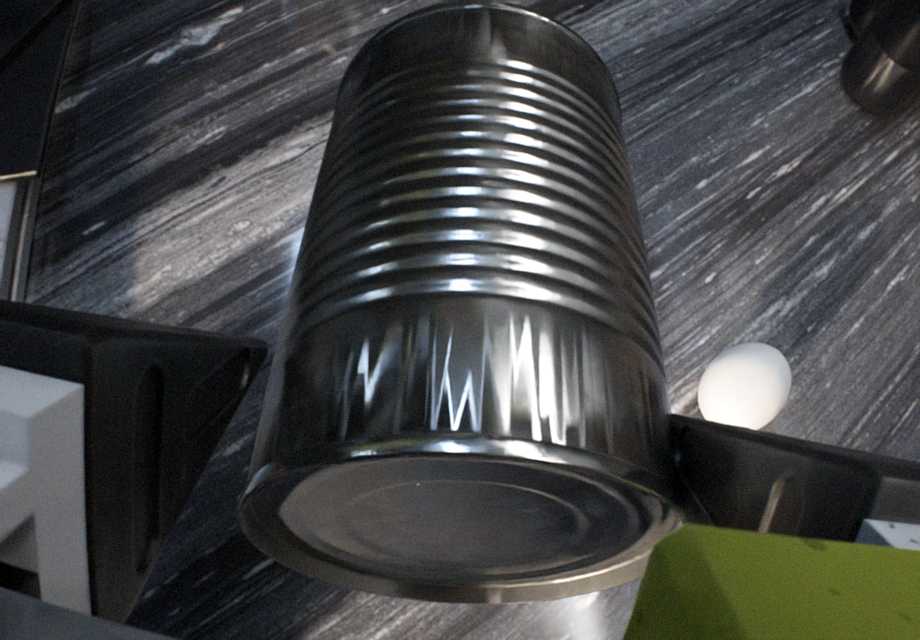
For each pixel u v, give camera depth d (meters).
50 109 0.345
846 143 0.444
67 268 0.351
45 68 0.354
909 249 0.418
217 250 0.364
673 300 0.382
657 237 0.396
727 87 0.447
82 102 0.390
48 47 0.360
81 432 0.052
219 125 0.392
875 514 0.054
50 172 0.370
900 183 0.438
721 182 0.416
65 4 0.369
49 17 0.362
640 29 0.457
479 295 0.098
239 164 0.384
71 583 0.053
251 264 0.363
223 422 0.093
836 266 0.405
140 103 0.393
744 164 0.424
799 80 0.460
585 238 0.111
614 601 0.322
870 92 0.438
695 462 0.097
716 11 0.476
